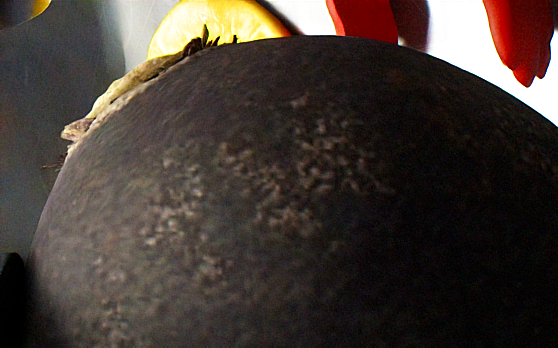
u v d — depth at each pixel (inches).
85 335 4.21
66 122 15.04
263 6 10.62
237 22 10.71
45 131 15.70
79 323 4.26
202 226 3.94
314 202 3.79
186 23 11.45
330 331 3.59
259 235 3.80
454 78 4.42
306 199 3.81
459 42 8.71
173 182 4.14
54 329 4.42
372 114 4.07
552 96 8.14
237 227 3.86
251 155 4.02
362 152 3.90
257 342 3.68
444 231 3.68
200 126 4.28
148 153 4.36
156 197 4.16
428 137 3.97
